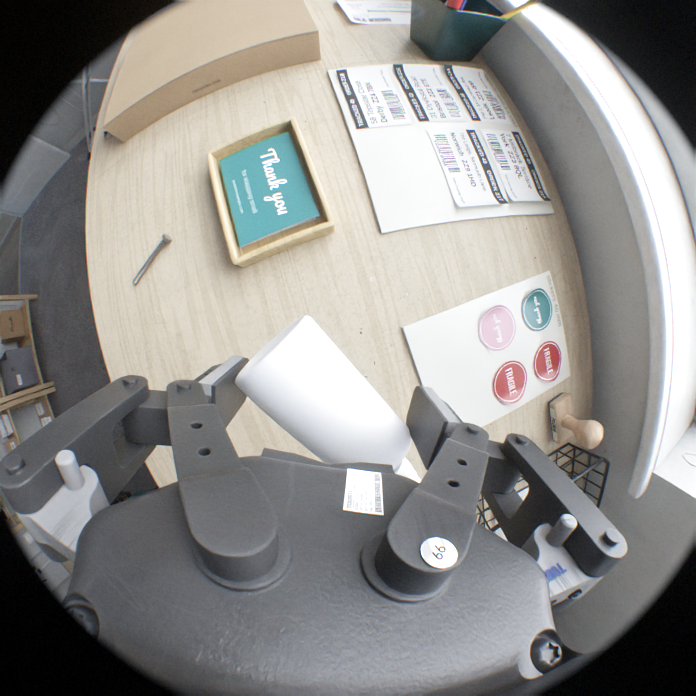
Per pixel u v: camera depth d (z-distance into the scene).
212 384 0.078
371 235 0.224
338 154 0.210
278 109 0.198
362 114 0.199
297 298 0.229
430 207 0.218
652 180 0.107
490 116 0.201
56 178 0.824
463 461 0.054
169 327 0.226
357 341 0.237
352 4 0.160
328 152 0.210
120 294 0.217
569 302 0.241
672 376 0.137
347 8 0.160
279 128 0.190
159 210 0.207
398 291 0.232
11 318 0.716
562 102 0.146
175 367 0.232
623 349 0.209
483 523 0.274
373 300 0.232
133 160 0.192
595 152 0.150
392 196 0.215
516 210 0.220
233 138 0.201
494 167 0.213
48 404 0.970
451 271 0.231
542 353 0.242
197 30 0.118
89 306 1.022
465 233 0.227
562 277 0.236
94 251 0.206
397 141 0.207
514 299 0.234
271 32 0.133
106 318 0.220
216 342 0.231
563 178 0.216
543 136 0.207
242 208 0.201
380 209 0.217
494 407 0.249
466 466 0.051
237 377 0.093
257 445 0.247
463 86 0.193
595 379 0.269
